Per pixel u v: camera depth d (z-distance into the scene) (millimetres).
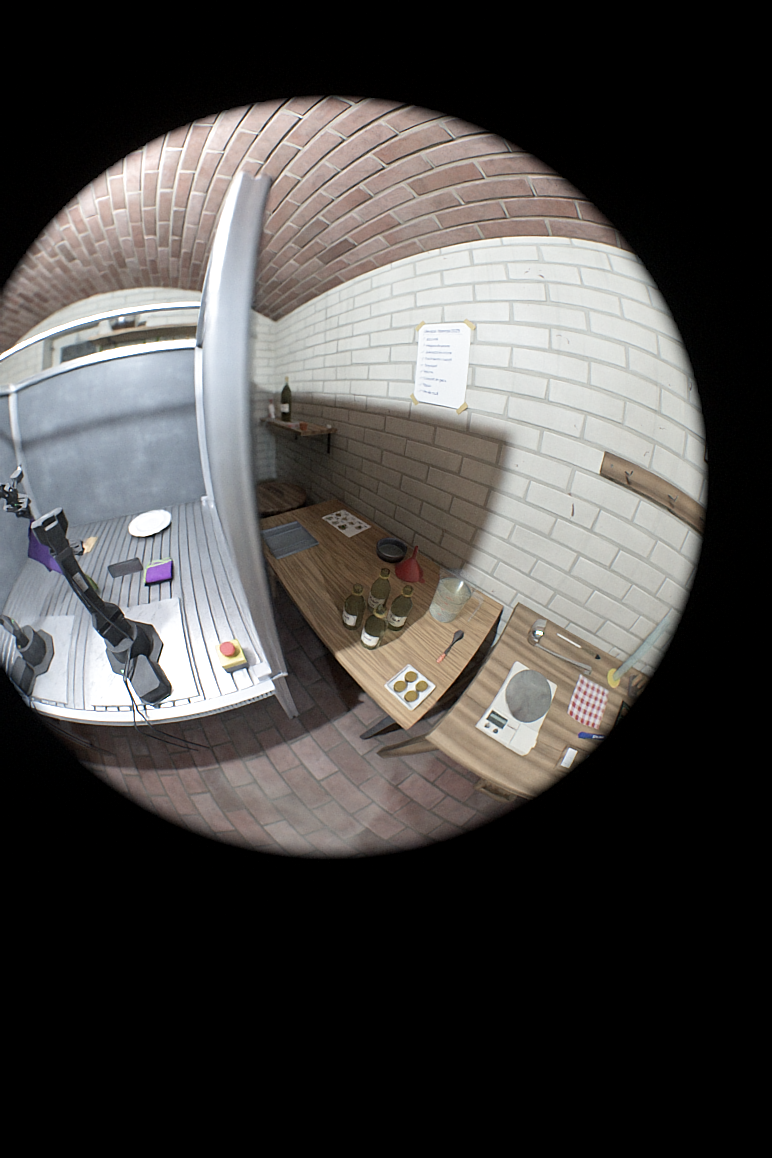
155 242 505
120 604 506
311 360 1331
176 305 493
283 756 493
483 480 640
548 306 313
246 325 193
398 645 511
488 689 297
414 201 328
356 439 1135
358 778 388
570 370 332
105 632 290
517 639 403
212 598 652
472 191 192
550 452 438
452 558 776
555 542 442
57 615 310
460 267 480
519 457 525
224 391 214
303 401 1502
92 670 234
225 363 204
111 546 760
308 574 782
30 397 427
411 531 938
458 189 209
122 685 254
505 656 367
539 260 257
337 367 1143
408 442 875
